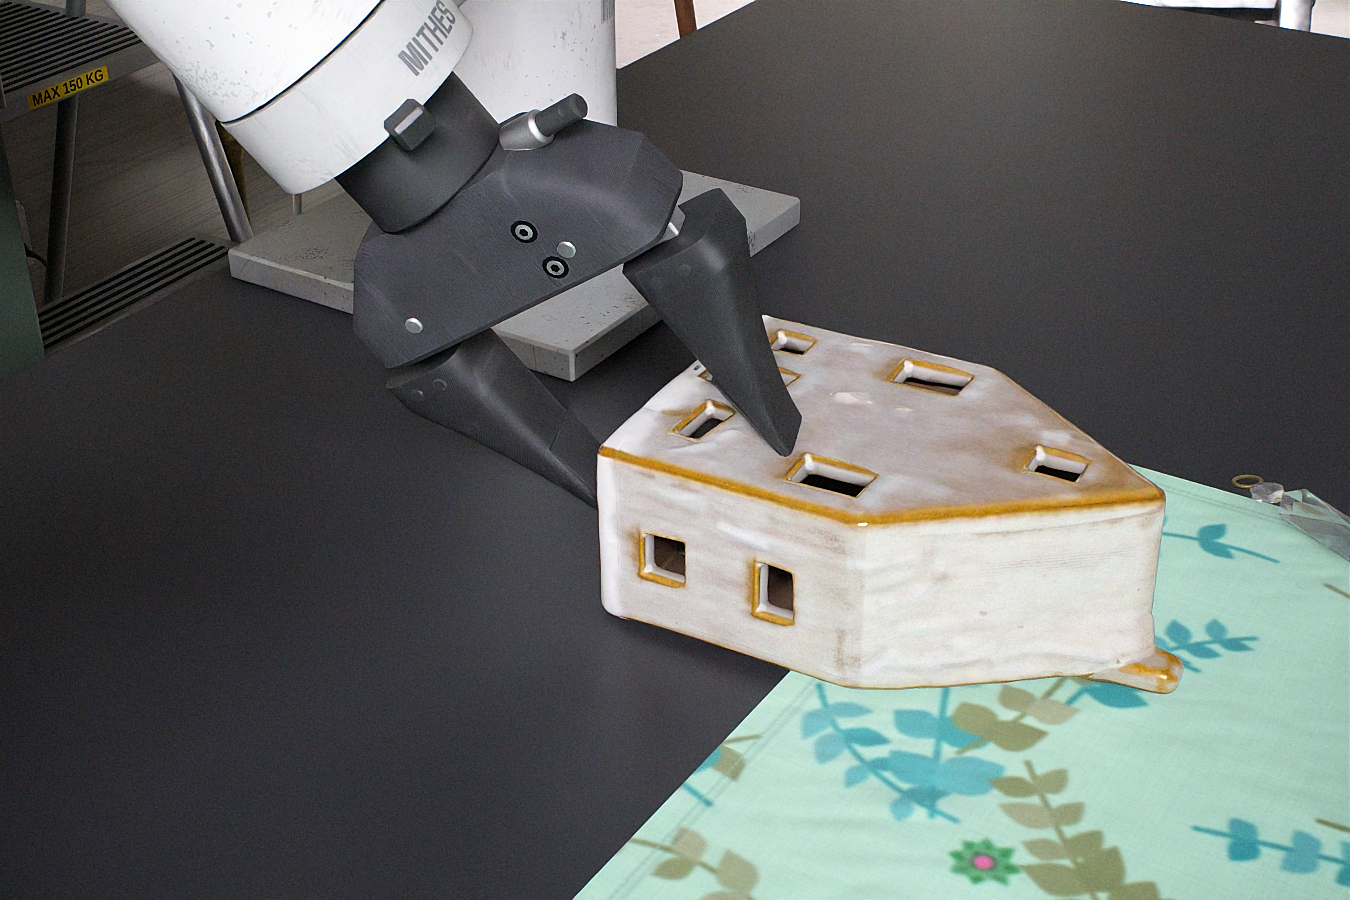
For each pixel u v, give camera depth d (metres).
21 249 1.518
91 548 0.696
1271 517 0.711
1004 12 1.254
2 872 0.548
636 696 0.619
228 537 0.702
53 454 0.755
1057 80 1.137
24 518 0.714
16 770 0.587
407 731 0.603
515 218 0.557
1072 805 0.571
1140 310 0.866
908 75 1.146
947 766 0.587
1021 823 0.564
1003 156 1.031
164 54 0.529
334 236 0.903
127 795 0.577
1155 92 1.119
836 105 1.101
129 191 2.480
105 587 0.674
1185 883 0.542
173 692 0.621
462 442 0.763
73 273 2.433
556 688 0.623
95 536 0.703
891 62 1.167
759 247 0.919
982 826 0.563
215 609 0.662
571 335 0.812
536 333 0.813
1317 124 1.072
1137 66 1.159
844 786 0.579
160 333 0.848
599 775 0.585
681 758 0.592
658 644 0.644
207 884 0.544
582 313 0.830
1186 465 0.746
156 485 0.735
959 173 1.010
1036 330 0.848
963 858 0.551
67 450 0.758
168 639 0.647
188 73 0.529
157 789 0.580
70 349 0.835
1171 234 0.940
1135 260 0.913
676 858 0.551
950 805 0.571
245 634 0.649
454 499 0.725
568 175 0.550
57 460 0.751
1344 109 1.093
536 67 0.830
